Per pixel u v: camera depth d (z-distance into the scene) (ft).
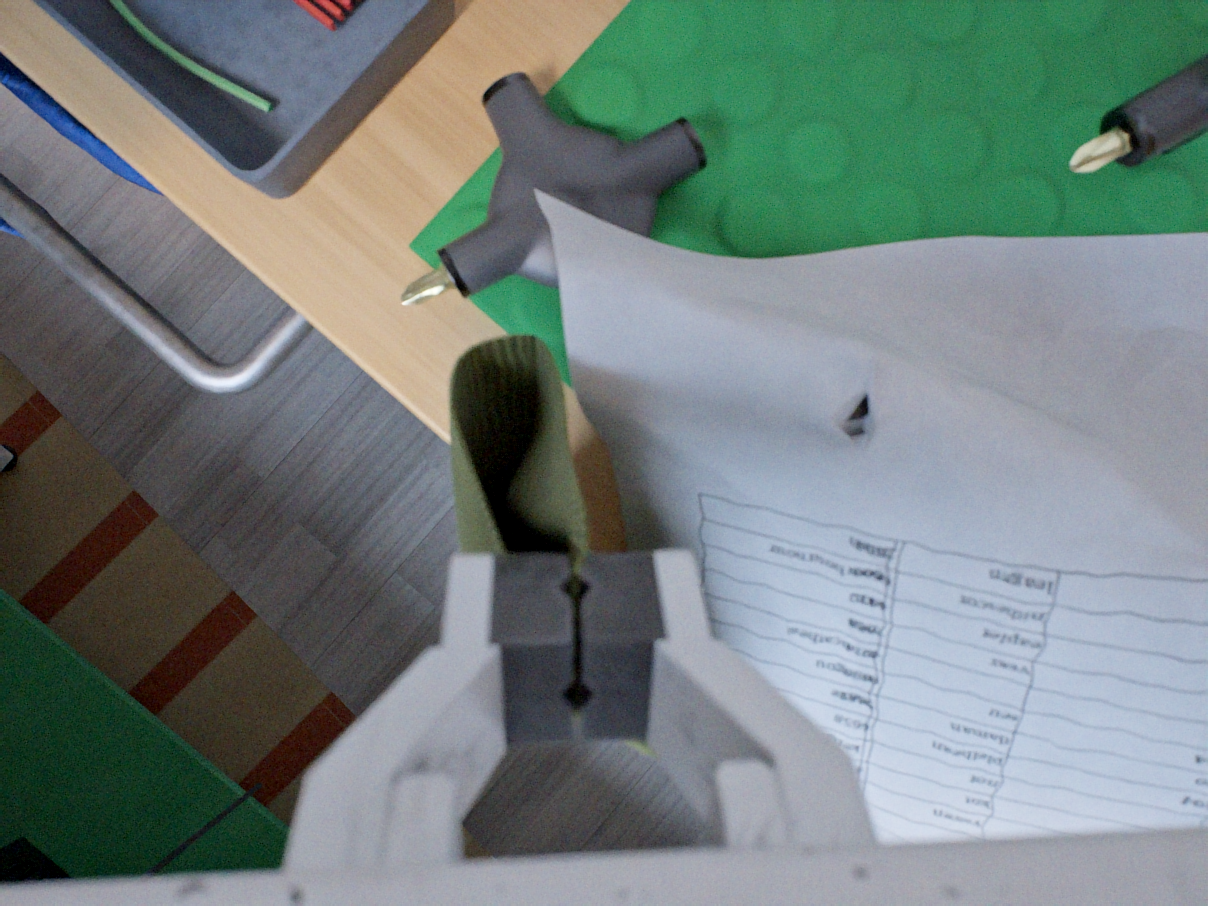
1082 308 0.775
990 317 0.754
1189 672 0.562
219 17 0.785
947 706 0.661
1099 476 0.562
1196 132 0.668
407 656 3.600
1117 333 0.773
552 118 0.740
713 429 0.576
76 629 3.571
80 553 3.589
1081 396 0.724
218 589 3.591
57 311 3.657
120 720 2.835
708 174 0.780
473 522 0.484
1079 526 0.557
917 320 0.725
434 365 0.776
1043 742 0.644
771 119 0.784
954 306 0.749
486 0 0.797
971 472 0.549
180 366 0.889
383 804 0.269
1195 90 0.647
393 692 0.307
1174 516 0.566
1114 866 0.237
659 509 0.675
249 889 0.224
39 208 0.907
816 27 0.790
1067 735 0.629
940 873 0.233
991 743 0.665
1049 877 0.233
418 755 0.292
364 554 3.621
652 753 0.542
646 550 0.714
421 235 0.772
